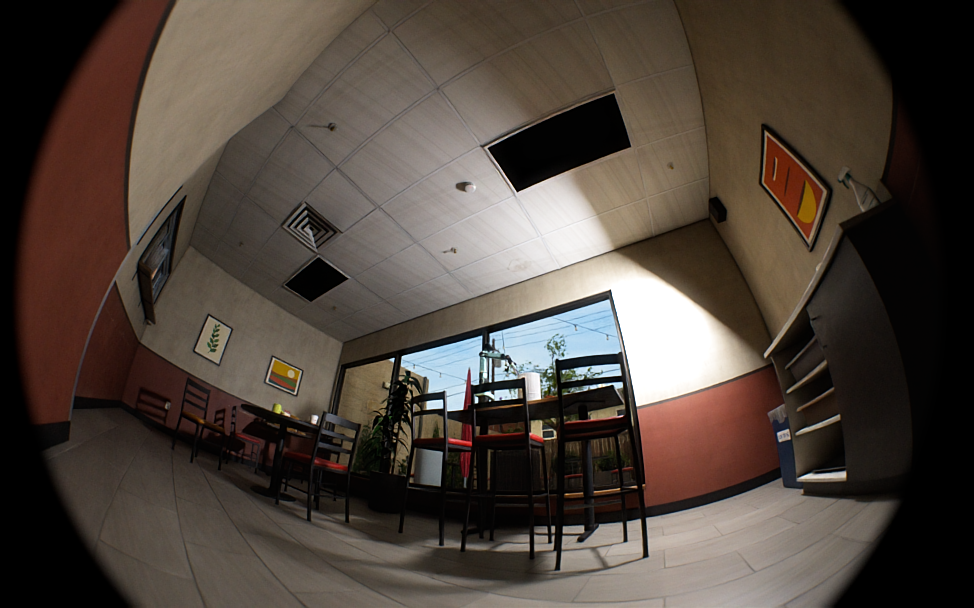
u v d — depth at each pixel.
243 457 2.941
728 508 1.069
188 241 2.804
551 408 2.147
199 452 2.087
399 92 1.812
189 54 0.288
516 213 2.822
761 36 0.496
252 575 0.388
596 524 1.667
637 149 2.108
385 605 0.503
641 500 0.996
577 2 1.172
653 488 1.758
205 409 2.041
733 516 0.879
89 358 0.569
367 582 0.652
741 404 1.652
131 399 1.622
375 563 0.876
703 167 2.109
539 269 3.511
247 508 1.047
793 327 0.834
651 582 0.543
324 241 3.140
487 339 3.627
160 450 1.128
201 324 3.007
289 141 2.045
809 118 0.527
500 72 1.694
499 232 3.041
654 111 1.781
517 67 1.654
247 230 2.912
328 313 4.520
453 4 1.252
